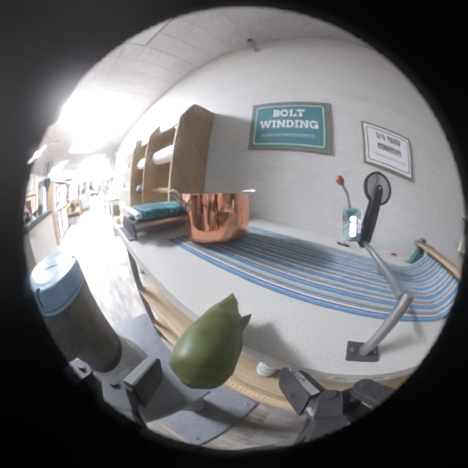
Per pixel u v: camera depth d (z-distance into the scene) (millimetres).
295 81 587
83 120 811
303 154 736
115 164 3896
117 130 2248
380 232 565
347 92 431
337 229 718
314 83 527
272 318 201
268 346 148
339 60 295
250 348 145
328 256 456
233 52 685
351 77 342
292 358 125
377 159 484
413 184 362
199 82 1004
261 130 819
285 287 285
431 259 190
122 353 76
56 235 910
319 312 209
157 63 600
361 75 276
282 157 807
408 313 118
